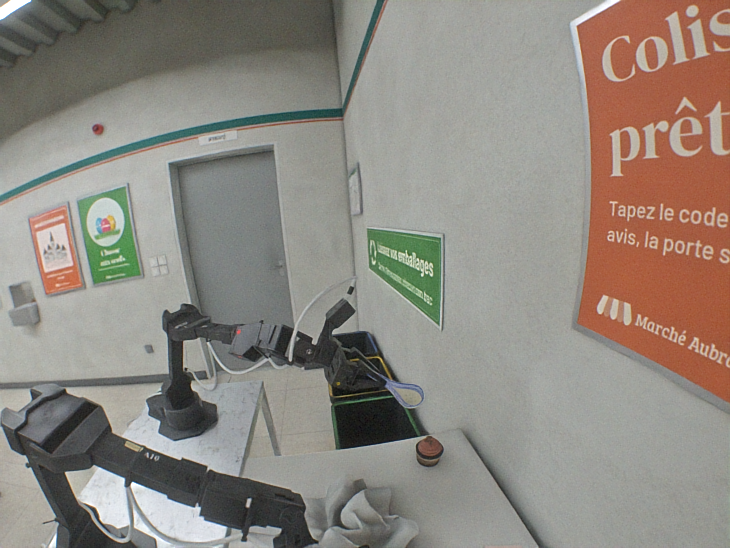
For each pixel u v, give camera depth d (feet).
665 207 0.581
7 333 7.490
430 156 2.378
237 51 5.899
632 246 0.742
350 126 6.063
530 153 1.192
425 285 2.972
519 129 1.217
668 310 0.627
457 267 2.251
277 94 6.497
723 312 0.435
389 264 4.343
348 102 5.805
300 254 8.064
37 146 5.709
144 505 1.748
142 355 8.500
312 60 6.244
